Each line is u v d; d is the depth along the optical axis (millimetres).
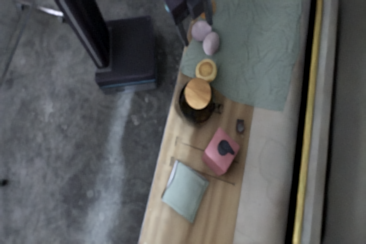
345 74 970
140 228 1623
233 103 836
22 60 1934
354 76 907
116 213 1648
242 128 784
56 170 1725
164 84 1854
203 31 834
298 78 828
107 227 1629
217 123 822
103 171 1715
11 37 1988
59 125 1801
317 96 750
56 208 1665
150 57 1638
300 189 665
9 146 1774
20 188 1703
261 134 782
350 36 989
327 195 926
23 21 2018
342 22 1076
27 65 1923
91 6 1314
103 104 1830
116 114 1809
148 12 2004
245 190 759
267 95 810
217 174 763
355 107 864
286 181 750
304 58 871
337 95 998
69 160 1739
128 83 1680
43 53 1943
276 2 901
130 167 1717
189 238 742
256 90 840
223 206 760
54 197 1683
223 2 930
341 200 837
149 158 1728
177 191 760
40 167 1733
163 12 2000
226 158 664
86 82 1875
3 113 1835
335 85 1029
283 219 729
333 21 817
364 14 922
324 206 931
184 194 756
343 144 891
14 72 1912
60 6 1083
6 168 1738
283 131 771
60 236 1623
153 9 2009
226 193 769
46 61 1926
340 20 1097
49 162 1740
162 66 1888
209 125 821
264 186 734
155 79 1693
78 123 1801
